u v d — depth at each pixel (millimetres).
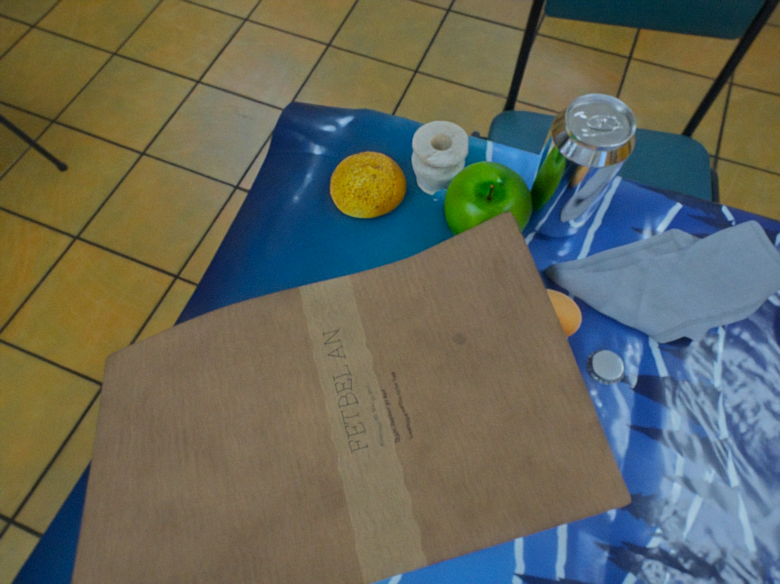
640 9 815
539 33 1705
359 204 482
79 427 1160
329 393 427
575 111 402
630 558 379
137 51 1666
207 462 401
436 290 456
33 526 1075
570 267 480
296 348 442
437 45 1681
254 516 385
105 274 1324
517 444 408
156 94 1588
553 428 409
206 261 1340
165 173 1461
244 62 1648
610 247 490
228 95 1588
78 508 414
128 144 1505
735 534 387
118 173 1461
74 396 1189
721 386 434
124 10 1747
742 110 1556
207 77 1620
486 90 1597
